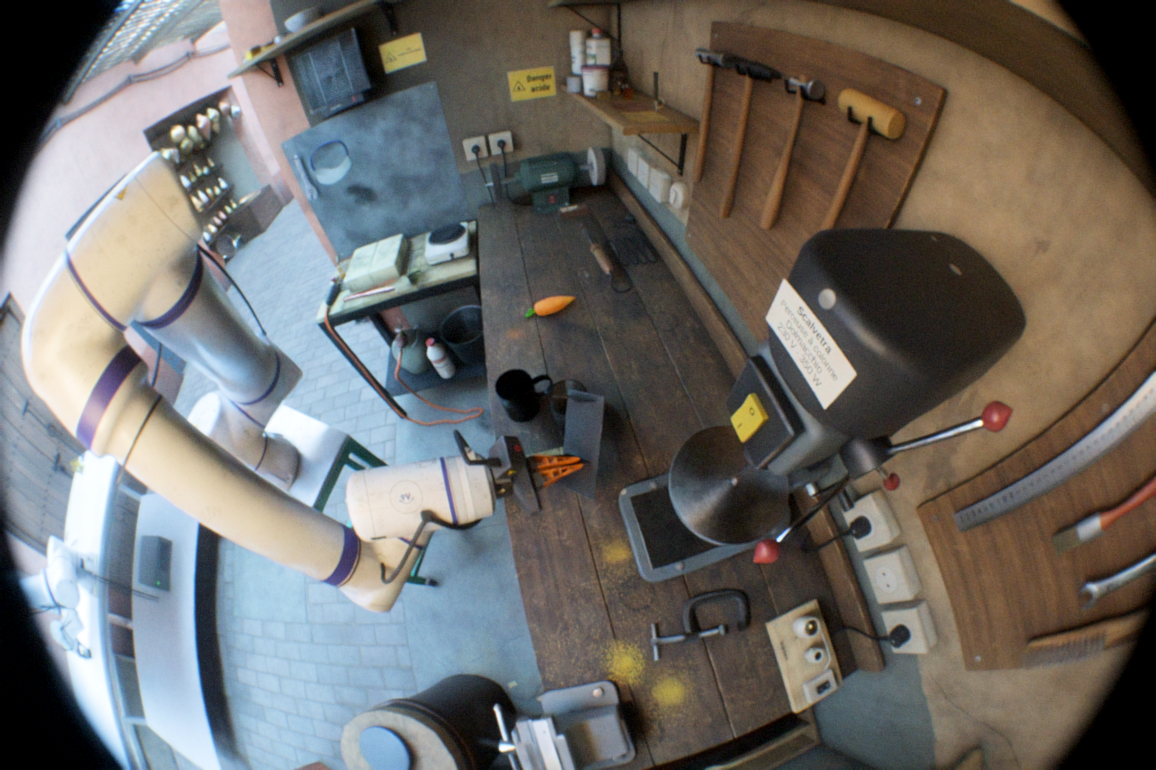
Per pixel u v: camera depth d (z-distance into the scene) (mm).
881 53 197
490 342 889
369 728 513
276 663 961
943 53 125
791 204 462
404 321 1723
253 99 595
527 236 1161
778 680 436
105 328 111
